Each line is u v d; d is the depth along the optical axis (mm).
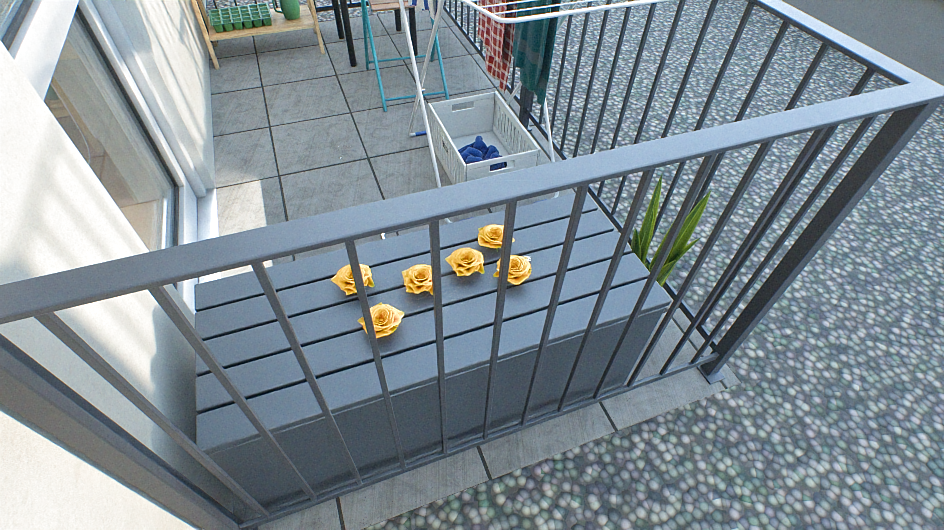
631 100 2692
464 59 2951
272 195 2117
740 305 1786
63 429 664
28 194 775
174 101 1831
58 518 650
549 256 1291
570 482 1368
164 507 940
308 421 1005
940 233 2059
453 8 3433
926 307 1800
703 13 3476
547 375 1269
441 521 1296
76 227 893
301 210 2060
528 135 2072
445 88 2597
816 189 970
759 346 1673
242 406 800
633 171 687
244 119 2487
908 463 1424
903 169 2341
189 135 1935
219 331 1117
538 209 1410
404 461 1226
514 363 1148
